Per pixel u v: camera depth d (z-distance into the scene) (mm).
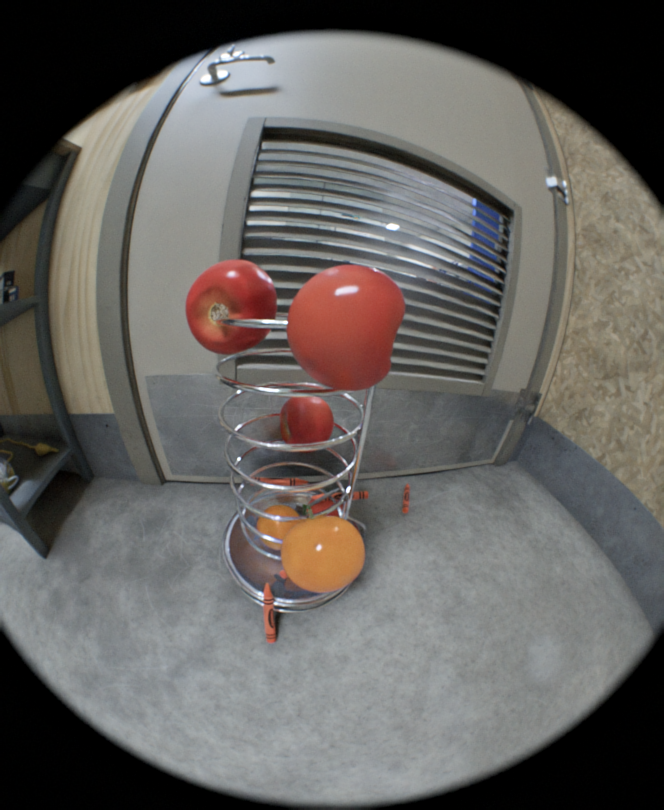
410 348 437
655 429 182
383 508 502
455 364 484
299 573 166
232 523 371
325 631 253
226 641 210
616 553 234
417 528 453
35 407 269
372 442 523
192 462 456
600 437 380
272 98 112
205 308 143
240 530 375
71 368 280
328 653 220
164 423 399
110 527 310
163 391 369
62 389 289
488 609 265
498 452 668
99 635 117
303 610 278
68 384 291
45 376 235
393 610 288
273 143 1284
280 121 155
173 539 345
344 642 238
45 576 125
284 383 308
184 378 368
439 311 406
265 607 241
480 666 169
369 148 231
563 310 441
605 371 353
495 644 198
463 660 188
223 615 247
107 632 132
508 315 421
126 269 242
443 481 603
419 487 575
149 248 239
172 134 112
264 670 182
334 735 94
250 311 147
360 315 97
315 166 236
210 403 403
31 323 182
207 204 230
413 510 501
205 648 189
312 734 94
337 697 154
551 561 325
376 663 205
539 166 186
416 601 301
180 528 372
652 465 183
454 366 482
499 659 169
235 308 144
